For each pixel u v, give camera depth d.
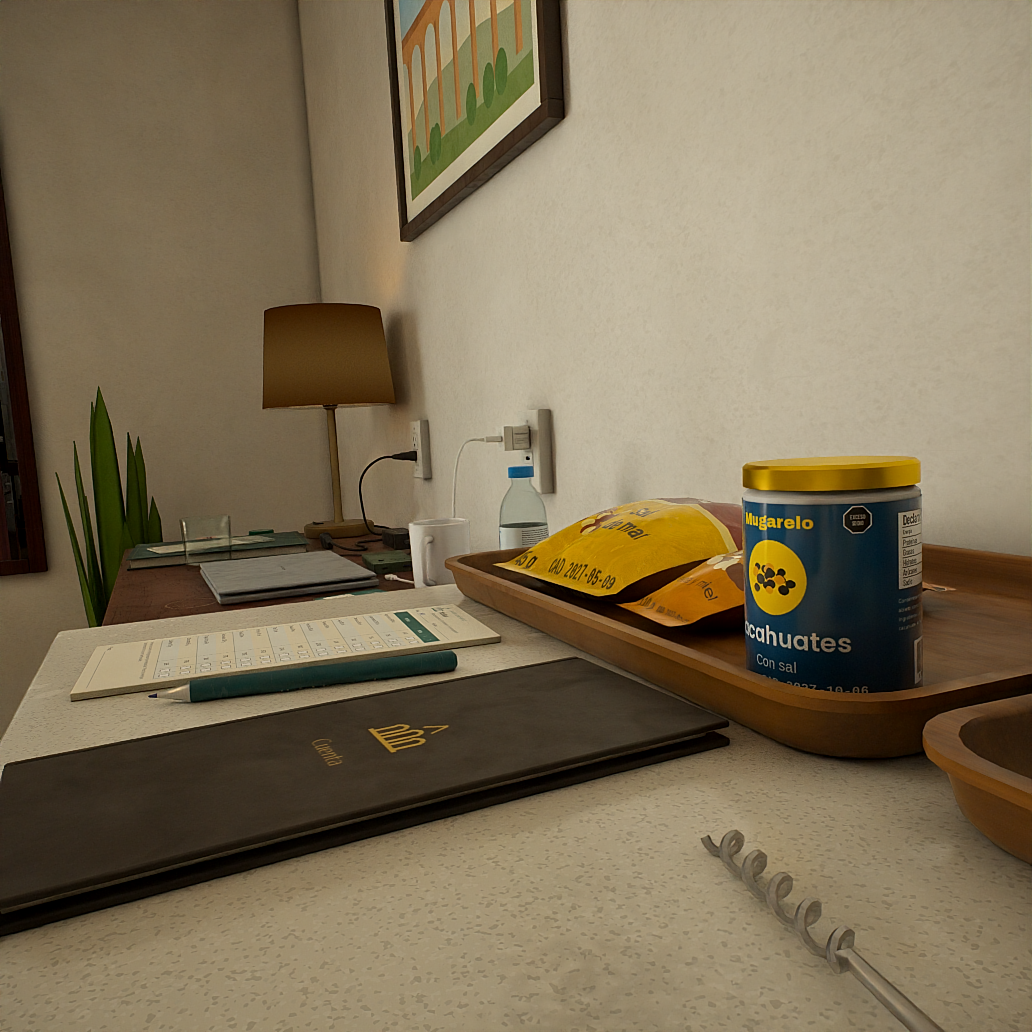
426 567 1.086
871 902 0.212
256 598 1.181
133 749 0.316
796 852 0.237
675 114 0.875
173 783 0.283
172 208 2.536
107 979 0.197
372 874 0.236
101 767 0.301
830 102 0.683
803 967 0.188
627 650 0.396
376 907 0.220
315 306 1.764
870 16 0.641
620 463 1.040
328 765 0.290
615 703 0.338
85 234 2.459
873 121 0.646
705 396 0.868
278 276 2.659
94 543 2.527
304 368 1.766
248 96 2.590
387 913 0.217
